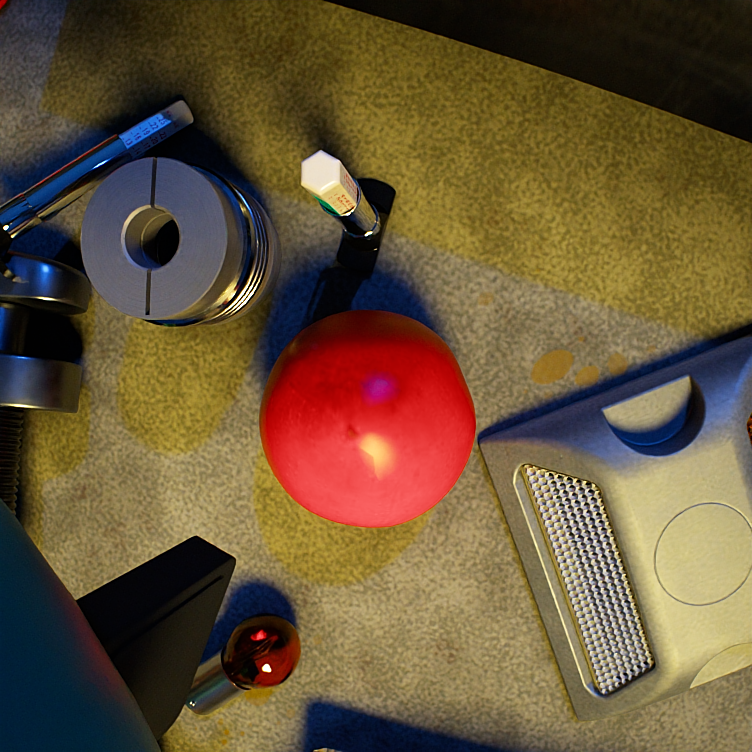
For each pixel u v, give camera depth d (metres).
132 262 0.145
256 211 0.165
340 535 0.198
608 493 0.169
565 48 0.131
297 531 0.199
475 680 0.199
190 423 0.199
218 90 0.188
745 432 0.164
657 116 0.175
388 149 0.185
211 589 0.052
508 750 0.200
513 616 0.195
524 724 0.199
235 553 0.202
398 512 0.153
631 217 0.179
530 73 0.178
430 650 0.199
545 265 0.183
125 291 0.145
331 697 0.204
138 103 0.191
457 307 0.187
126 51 0.189
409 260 0.187
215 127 0.189
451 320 0.188
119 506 0.205
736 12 0.114
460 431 0.152
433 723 0.202
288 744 0.208
